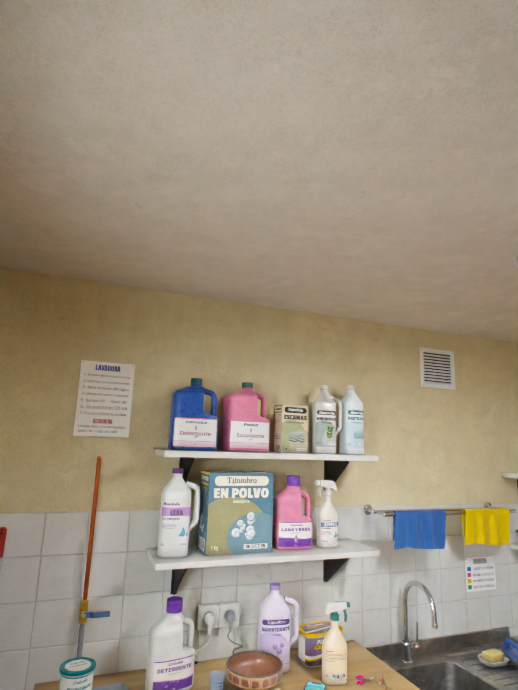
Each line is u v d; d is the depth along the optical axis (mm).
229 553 1756
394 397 2373
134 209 1298
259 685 1538
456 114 881
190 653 1621
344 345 2317
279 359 2171
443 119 896
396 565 2205
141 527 1824
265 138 972
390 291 1923
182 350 2008
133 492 1835
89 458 1799
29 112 919
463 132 931
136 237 1481
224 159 1050
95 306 1908
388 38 722
